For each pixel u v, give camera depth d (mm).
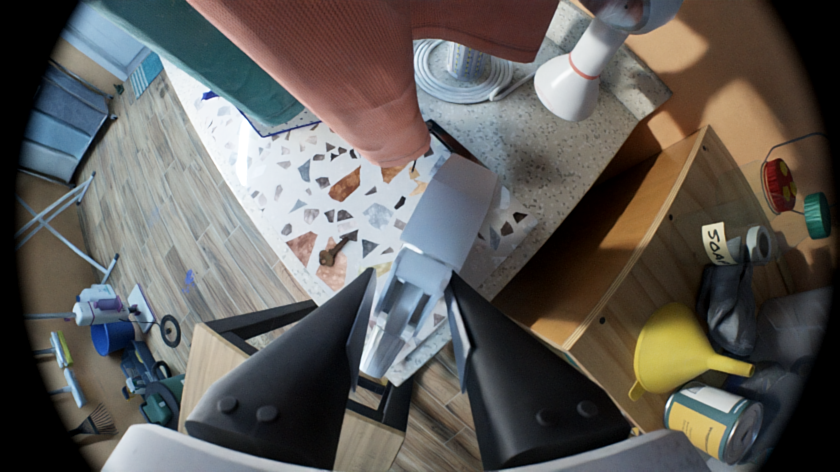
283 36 70
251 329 471
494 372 64
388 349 112
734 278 216
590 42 232
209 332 352
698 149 294
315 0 61
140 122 1442
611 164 581
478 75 413
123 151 1412
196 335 349
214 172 1362
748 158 267
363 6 71
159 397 884
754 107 213
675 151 365
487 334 80
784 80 149
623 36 201
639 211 354
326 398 55
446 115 411
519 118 411
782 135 191
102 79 1309
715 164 291
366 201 390
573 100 303
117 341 1048
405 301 118
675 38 258
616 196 490
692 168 290
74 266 1116
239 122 413
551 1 148
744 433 136
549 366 63
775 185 182
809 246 207
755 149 247
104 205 1352
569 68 282
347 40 81
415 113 152
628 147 500
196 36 102
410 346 362
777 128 194
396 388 484
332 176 396
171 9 79
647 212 328
